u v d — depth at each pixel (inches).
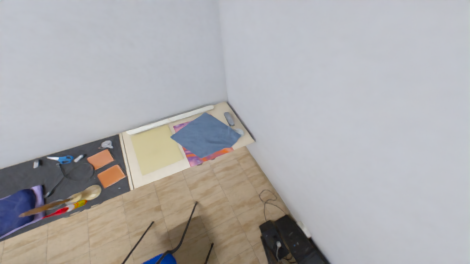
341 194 8.28
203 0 8.13
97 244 34.71
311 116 6.69
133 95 14.40
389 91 3.42
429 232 4.58
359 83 3.94
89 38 7.84
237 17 7.62
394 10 2.65
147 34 8.84
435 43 2.45
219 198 41.08
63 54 8.15
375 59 3.32
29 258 32.92
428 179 3.74
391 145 4.10
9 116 11.07
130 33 8.40
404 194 4.61
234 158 47.49
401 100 3.31
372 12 2.93
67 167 19.05
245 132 23.09
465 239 3.75
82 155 19.61
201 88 18.37
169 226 37.17
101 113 15.40
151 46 9.75
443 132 2.98
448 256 4.45
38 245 34.15
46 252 33.57
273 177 29.97
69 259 33.12
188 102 21.11
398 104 3.41
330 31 3.85
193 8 8.35
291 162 13.31
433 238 4.57
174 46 10.46
